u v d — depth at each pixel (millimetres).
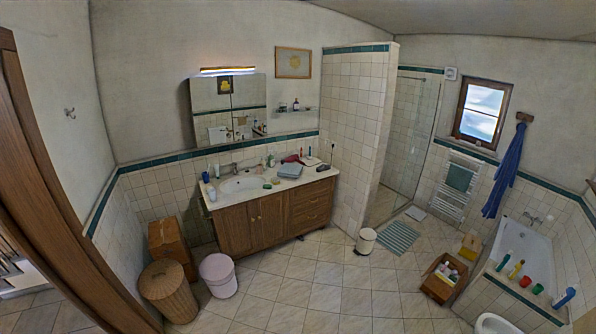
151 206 1734
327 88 2194
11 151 371
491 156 1847
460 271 1551
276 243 2129
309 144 2523
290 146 2381
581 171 956
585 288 534
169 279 1196
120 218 1248
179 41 1337
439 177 2570
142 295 1043
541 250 1240
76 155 772
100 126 1154
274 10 1622
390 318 1407
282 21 1714
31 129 420
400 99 2851
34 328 804
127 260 1139
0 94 298
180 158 1745
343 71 1919
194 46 1423
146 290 1079
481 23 1267
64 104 667
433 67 2217
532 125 1337
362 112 1861
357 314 1485
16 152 385
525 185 1502
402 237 2338
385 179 3497
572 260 772
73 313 1070
